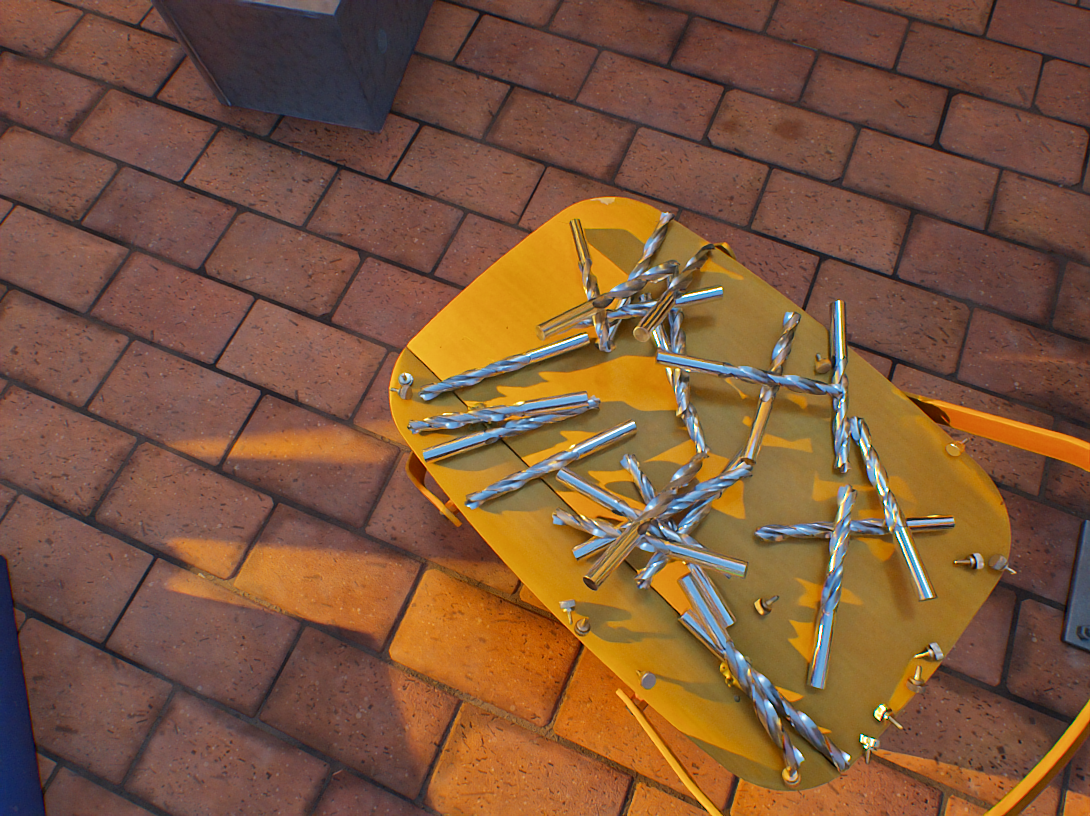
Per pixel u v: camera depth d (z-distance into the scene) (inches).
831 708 17.14
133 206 35.00
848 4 38.39
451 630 27.86
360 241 34.03
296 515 29.55
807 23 37.99
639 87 36.81
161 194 35.21
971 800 25.54
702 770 25.99
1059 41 37.18
